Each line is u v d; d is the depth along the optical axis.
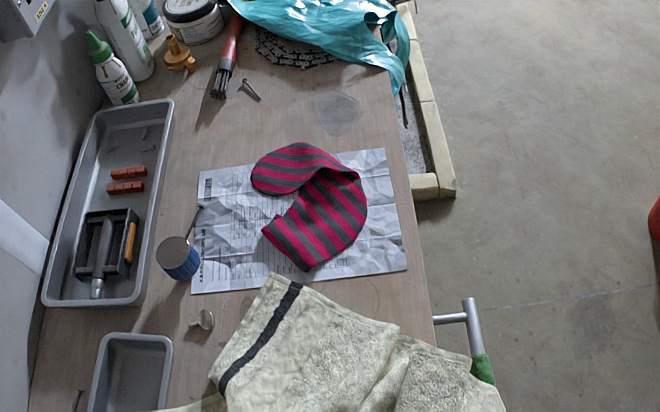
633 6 2.123
